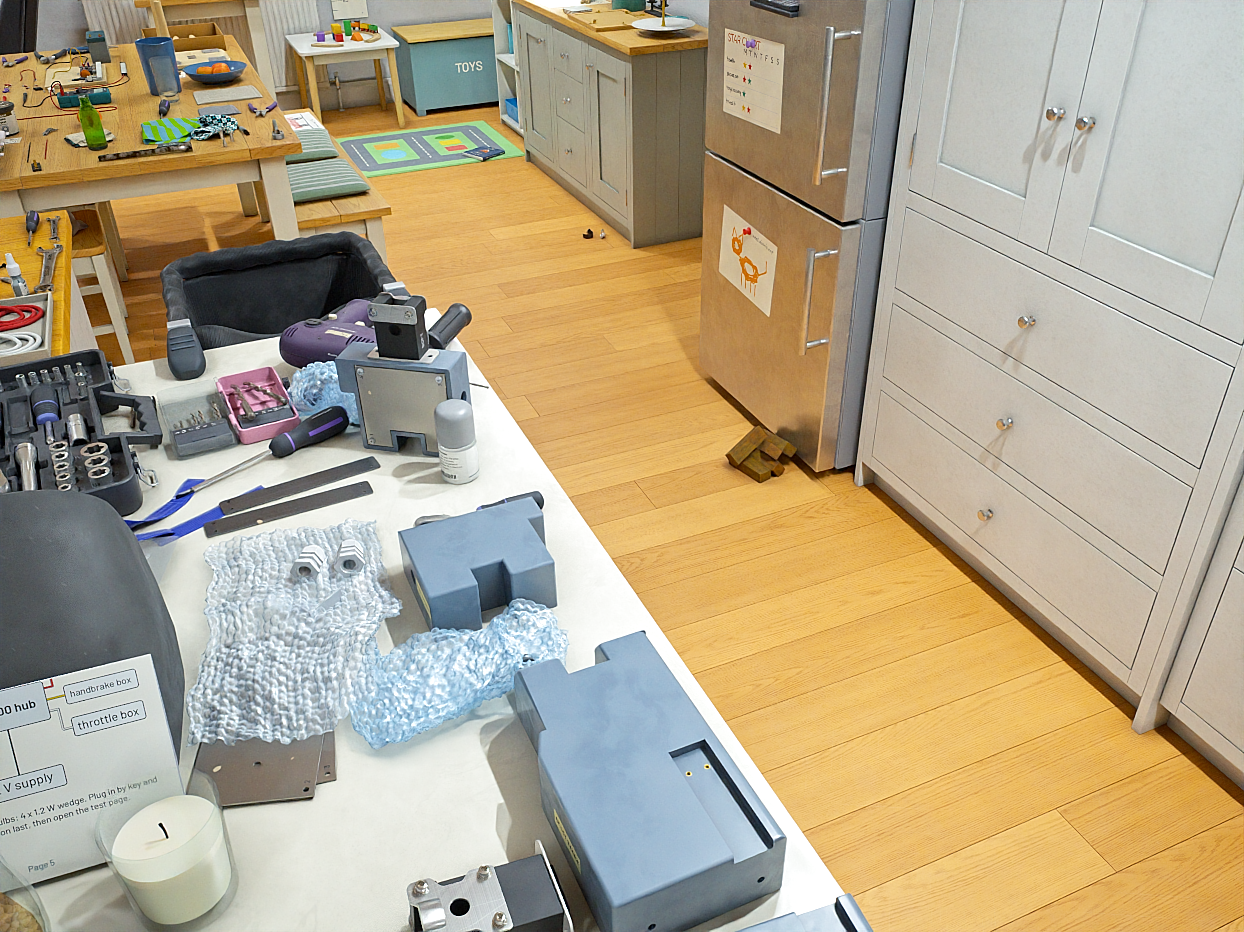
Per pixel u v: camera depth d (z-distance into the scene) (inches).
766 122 104.30
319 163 147.57
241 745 35.28
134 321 150.33
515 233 177.88
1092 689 86.47
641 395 129.62
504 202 191.40
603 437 121.35
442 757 34.94
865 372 106.91
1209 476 70.68
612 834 29.26
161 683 33.49
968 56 82.72
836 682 87.59
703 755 31.99
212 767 34.50
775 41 99.53
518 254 169.79
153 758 31.74
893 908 69.94
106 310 153.70
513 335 144.52
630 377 133.63
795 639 92.08
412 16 247.23
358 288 74.26
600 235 174.77
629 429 122.77
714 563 101.28
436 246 173.36
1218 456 69.66
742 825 29.82
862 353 105.43
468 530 41.82
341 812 33.13
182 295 64.84
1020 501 88.67
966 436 93.28
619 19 168.74
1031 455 86.13
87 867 31.60
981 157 83.95
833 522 106.61
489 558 40.27
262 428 51.88
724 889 29.21
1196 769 79.36
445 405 47.36
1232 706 74.34
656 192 167.53
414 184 201.01
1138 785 78.18
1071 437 81.52
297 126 170.93
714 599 96.79
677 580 99.20
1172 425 72.49
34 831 30.84
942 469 97.59
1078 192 75.34
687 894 28.53
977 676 87.92
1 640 31.14
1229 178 64.70
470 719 36.35
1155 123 68.59
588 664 38.54
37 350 60.32
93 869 31.54
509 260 167.68
